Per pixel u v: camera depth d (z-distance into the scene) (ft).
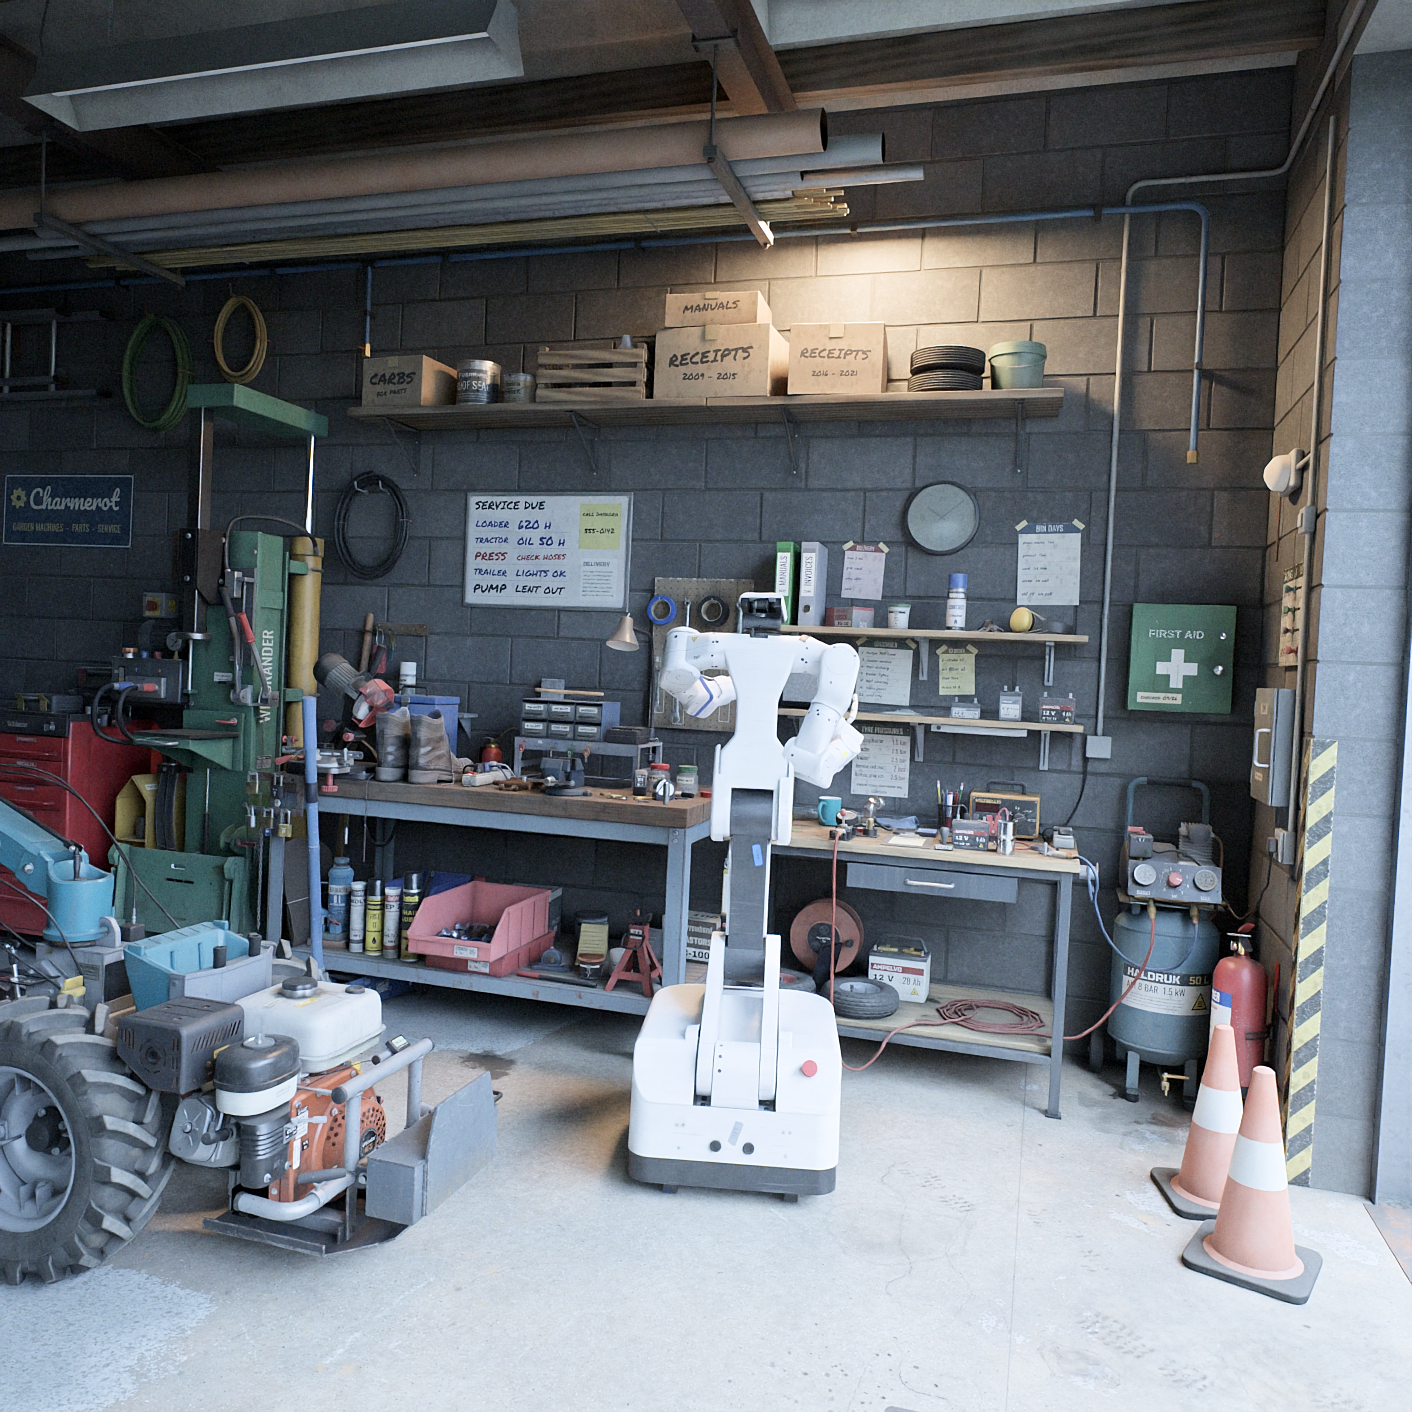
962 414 13.041
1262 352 12.318
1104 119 12.780
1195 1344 7.327
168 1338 6.881
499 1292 7.559
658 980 12.718
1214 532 12.482
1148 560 12.691
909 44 11.865
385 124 13.764
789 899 13.972
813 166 10.463
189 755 14.335
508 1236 8.302
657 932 13.601
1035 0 8.435
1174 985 11.404
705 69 12.538
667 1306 7.488
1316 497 10.065
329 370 15.884
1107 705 12.837
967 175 13.240
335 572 15.887
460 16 9.278
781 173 10.750
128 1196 7.217
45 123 12.332
